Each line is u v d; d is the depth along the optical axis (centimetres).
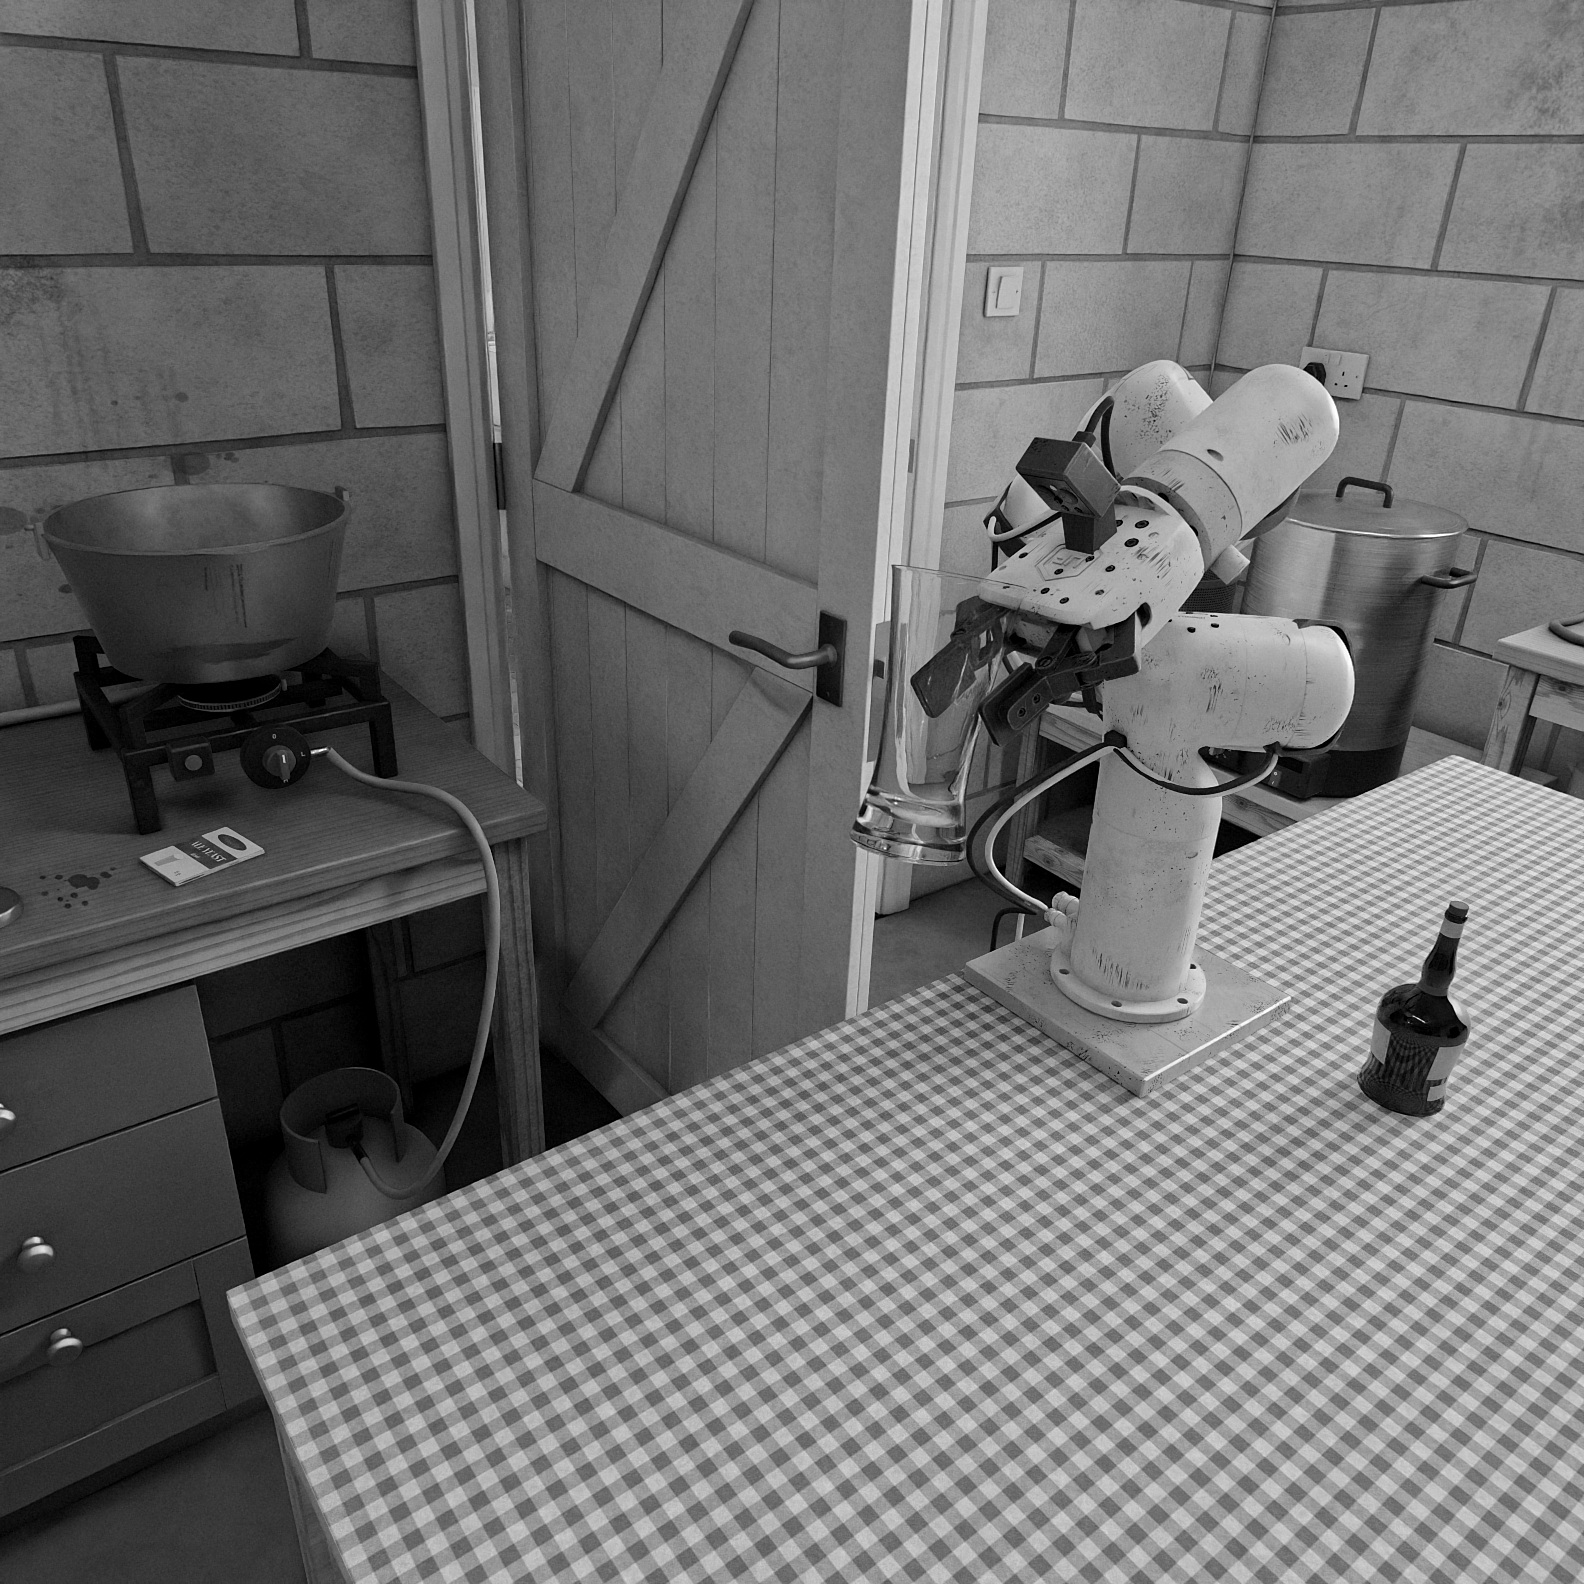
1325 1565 62.6
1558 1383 72.8
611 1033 213.2
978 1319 75.5
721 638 154.9
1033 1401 70.5
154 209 152.2
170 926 121.8
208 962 128.0
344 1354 71.7
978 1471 66.6
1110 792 96.0
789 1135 89.5
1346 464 260.8
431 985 217.5
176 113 150.0
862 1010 155.3
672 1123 90.2
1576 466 226.3
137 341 156.2
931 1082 95.3
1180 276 263.6
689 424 152.1
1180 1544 63.3
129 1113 131.2
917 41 109.8
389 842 133.7
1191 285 266.8
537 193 166.4
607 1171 85.6
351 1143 163.6
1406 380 247.0
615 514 167.4
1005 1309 76.2
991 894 291.2
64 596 161.8
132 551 123.9
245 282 160.9
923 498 241.8
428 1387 70.0
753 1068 96.1
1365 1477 67.0
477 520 189.3
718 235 139.0
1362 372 252.6
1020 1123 91.5
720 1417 68.9
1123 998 101.0
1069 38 224.3
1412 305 242.8
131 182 150.1
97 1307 137.3
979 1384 71.4
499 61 162.4
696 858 173.2
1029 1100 93.8
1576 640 182.3
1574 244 218.5
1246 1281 78.9
